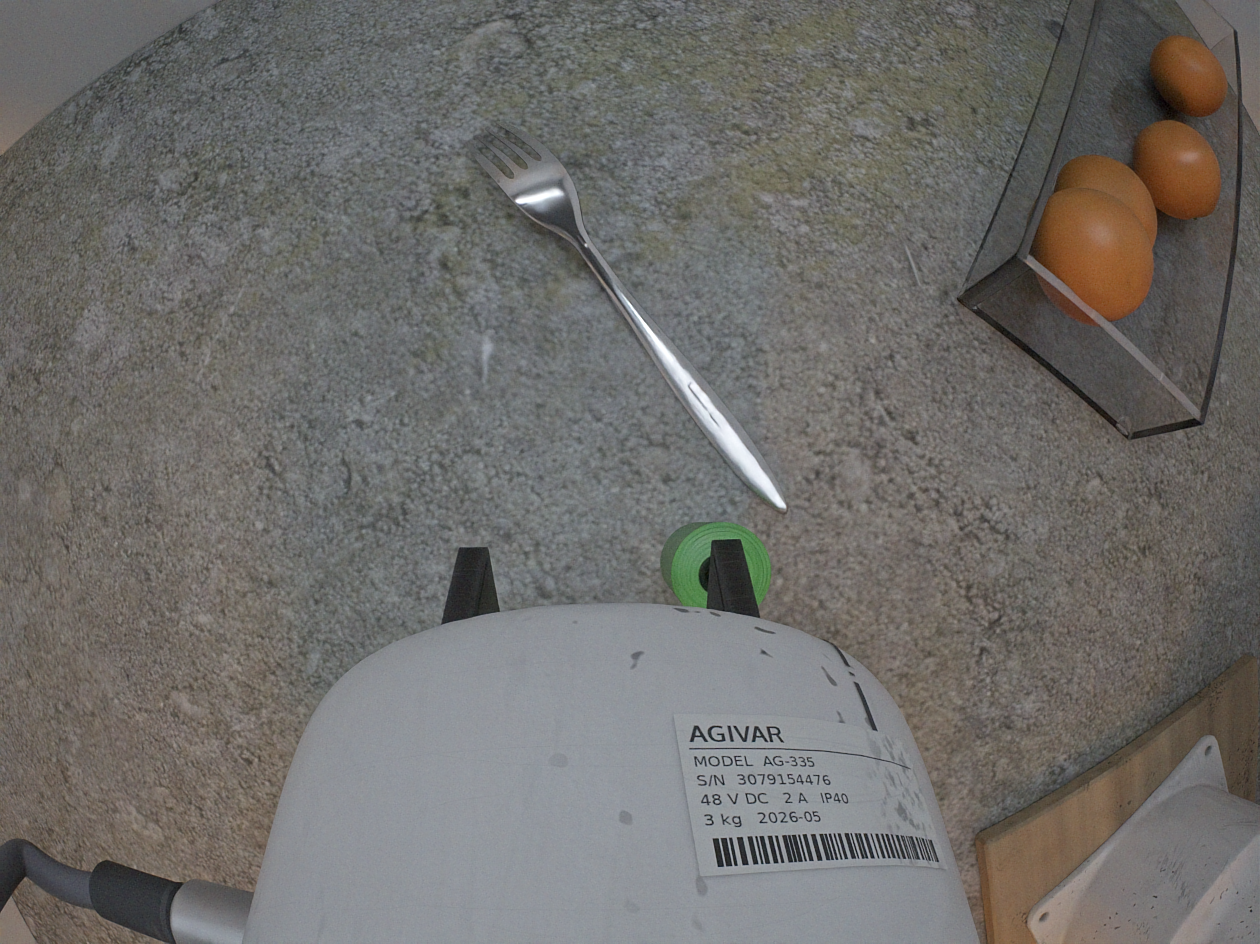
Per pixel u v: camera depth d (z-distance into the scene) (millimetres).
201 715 246
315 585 249
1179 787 216
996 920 220
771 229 256
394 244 259
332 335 256
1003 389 250
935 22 264
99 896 52
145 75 272
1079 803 223
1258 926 117
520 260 257
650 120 261
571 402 252
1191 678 237
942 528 246
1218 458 245
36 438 257
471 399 253
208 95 269
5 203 270
